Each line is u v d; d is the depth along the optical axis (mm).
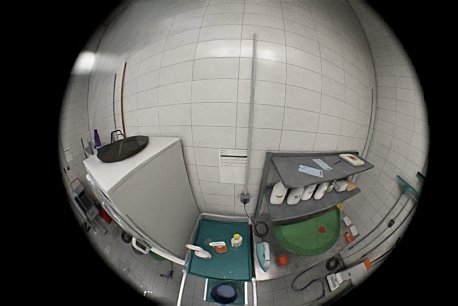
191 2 279
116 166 214
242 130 664
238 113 631
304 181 428
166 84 548
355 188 601
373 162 637
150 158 355
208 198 852
